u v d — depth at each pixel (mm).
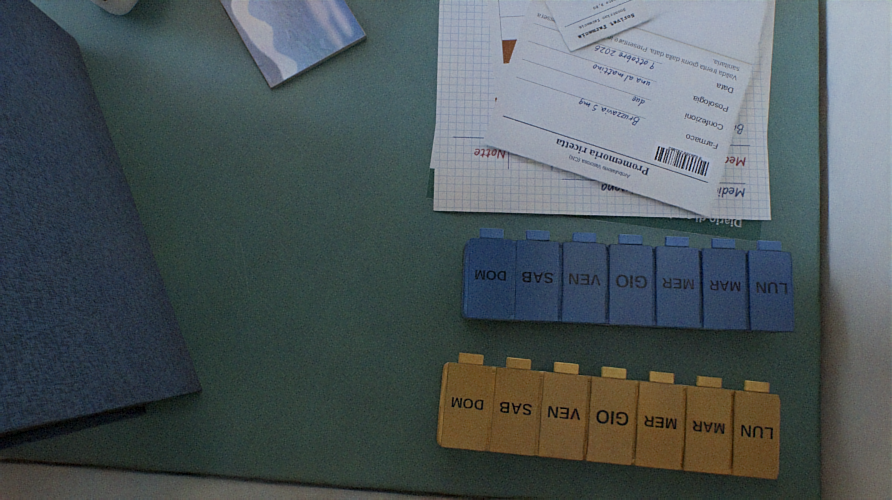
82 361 264
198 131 401
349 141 401
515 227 394
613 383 356
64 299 270
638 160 395
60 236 288
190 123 402
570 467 374
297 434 375
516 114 399
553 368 382
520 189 395
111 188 367
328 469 373
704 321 361
